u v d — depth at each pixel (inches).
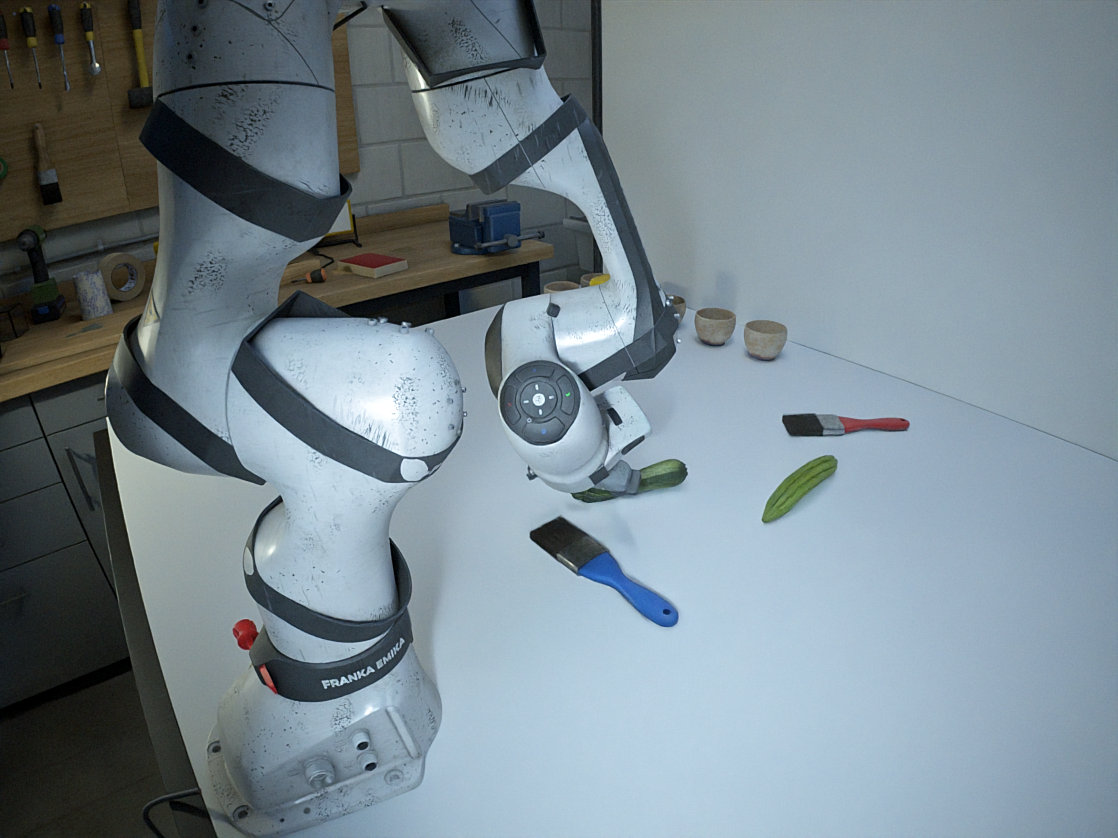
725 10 48.95
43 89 54.85
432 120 18.79
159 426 14.52
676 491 35.18
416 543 31.54
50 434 49.32
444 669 24.41
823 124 46.05
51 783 47.58
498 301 105.69
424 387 14.43
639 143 61.46
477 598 28.04
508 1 17.20
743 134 52.00
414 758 20.29
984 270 40.01
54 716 54.35
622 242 21.56
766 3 45.89
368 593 17.80
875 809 18.14
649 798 19.30
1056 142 33.48
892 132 42.02
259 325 14.52
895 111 41.28
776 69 47.44
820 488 34.95
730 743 21.04
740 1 47.57
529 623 26.65
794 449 38.81
